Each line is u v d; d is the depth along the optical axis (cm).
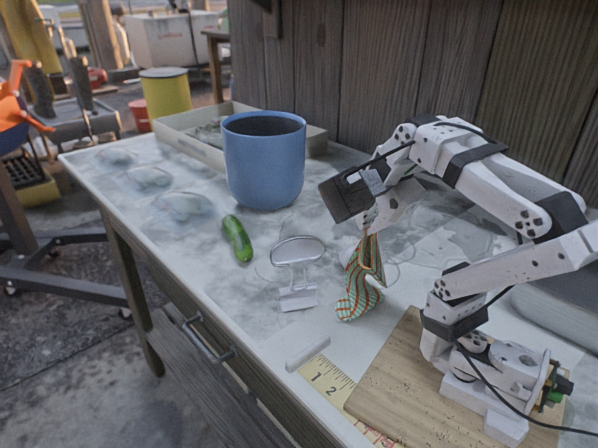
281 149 69.9
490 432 38.8
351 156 102.4
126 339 164.8
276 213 78.4
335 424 41.4
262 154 69.6
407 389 43.5
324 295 58.1
